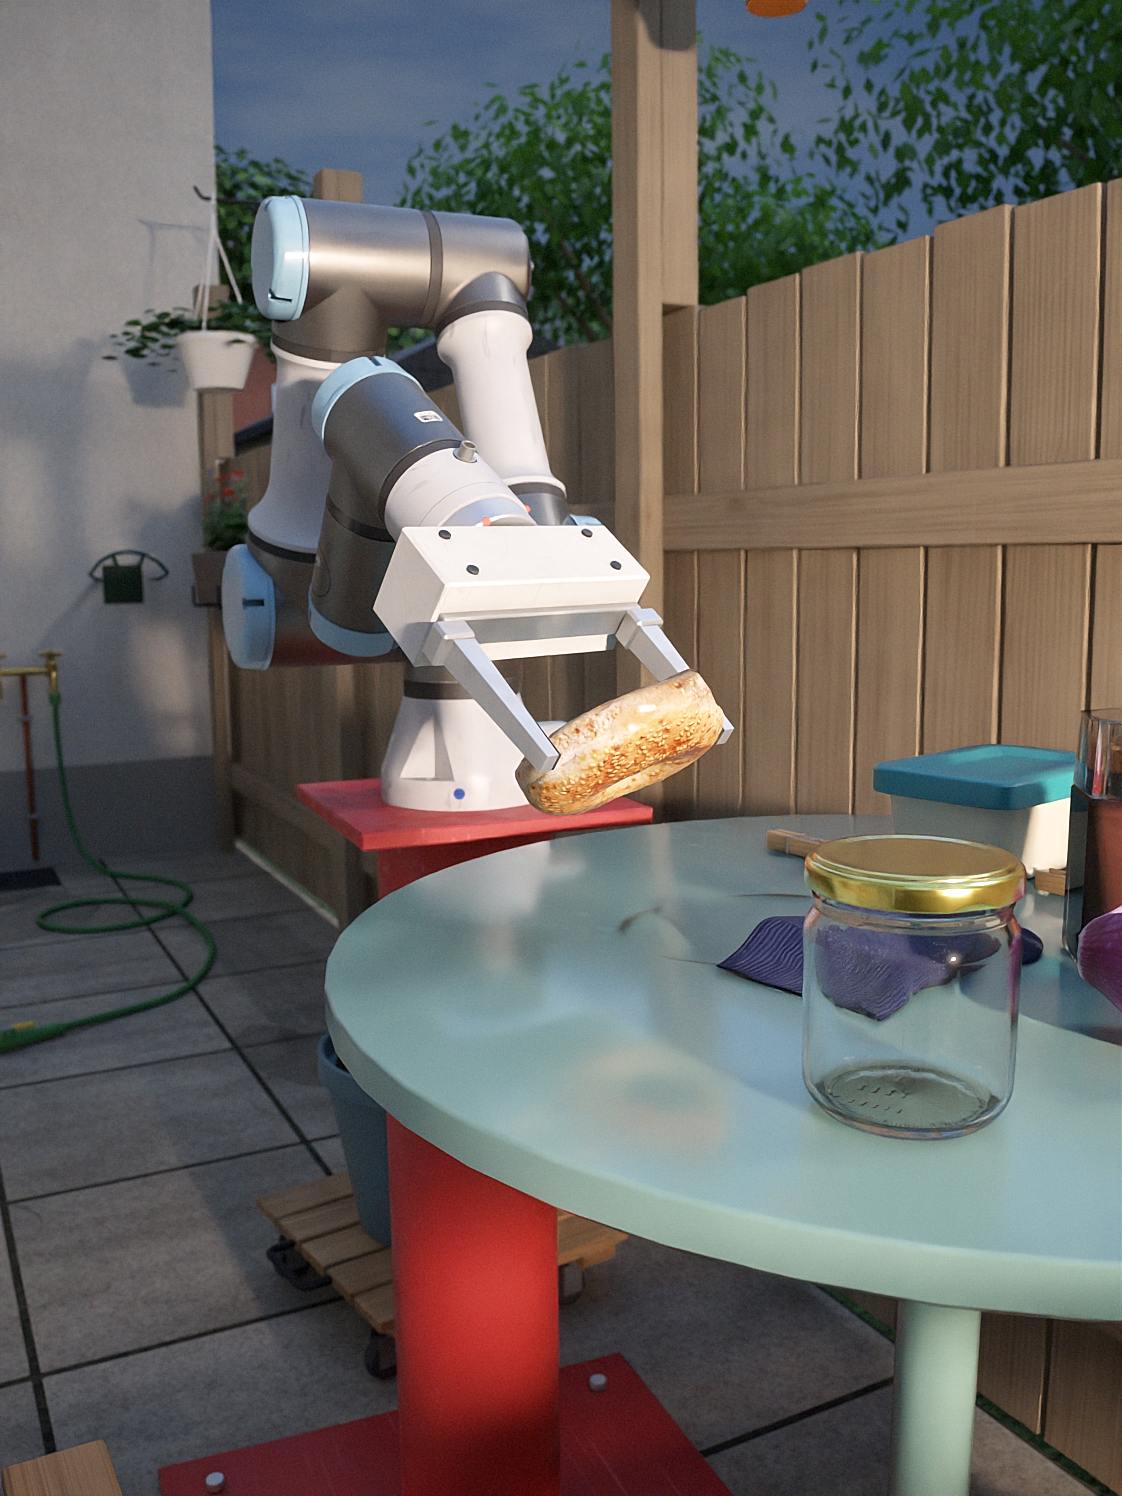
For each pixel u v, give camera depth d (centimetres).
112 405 384.9
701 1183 37.3
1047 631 117.5
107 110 373.4
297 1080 225.6
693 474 167.1
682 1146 39.6
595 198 905.7
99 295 379.2
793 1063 45.9
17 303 369.2
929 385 129.0
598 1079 44.9
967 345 123.1
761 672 157.2
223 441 388.4
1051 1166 37.7
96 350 380.8
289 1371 142.7
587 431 190.8
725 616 163.2
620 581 63.6
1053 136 594.3
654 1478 123.1
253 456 362.3
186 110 383.5
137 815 403.1
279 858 370.2
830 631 145.1
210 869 384.1
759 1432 131.5
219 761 400.0
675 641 174.1
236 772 394.6
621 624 65.1
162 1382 140.6
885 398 134.0
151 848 406.4
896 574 134.7
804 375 145.5
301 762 341.3
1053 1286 32.8
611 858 78.3
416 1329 102.1
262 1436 131.6
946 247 124.4
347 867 291.8
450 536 59.8
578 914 65.9
